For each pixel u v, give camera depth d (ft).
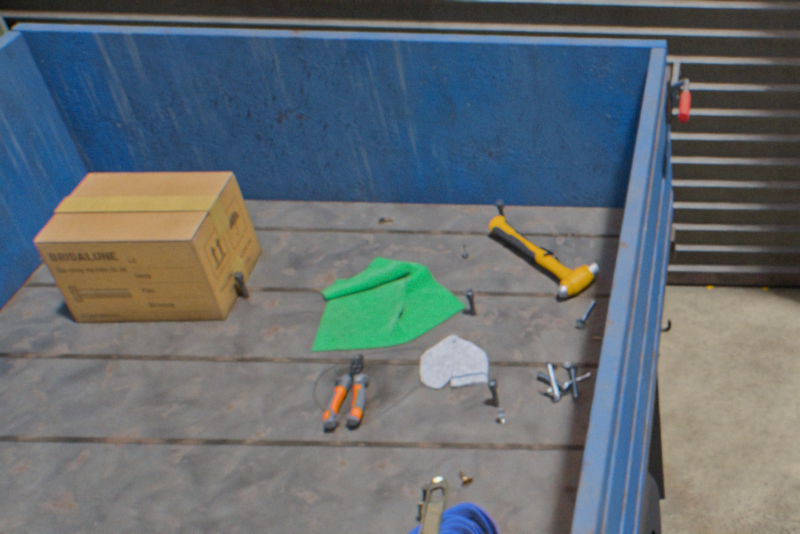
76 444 5.354
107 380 5.719
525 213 7.087
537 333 6.137
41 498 5.078
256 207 7.039
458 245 6.781
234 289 6.257
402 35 6.401
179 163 6.927
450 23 8.718
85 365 5.805
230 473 5.238
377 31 8.753
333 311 6.216
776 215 10.039
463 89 6.589
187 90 6.577
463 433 5.500
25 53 6.317
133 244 5.739
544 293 6.419
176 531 4.952
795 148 9.553
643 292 5.164
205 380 5.744
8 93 6.176
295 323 6.136
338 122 6.735
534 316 6.255
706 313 10.220
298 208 7.046
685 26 8.769
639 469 5.075
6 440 5.353
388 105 6.658
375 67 6.485
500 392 5.746
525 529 5.028
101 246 5.733
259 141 6.822
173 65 6.465
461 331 6.129
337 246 6.730
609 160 6.939
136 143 6.825
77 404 5.572
